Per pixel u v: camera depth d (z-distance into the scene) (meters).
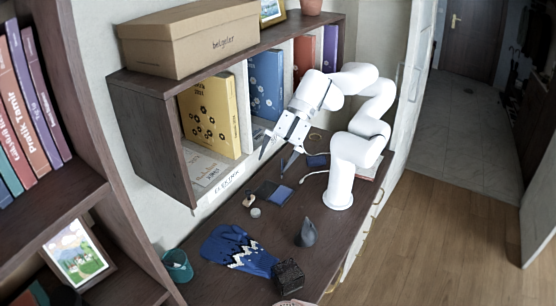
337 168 1.056
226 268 0.934
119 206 0.379
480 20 3.776
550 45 2.245
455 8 3.951
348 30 1.903
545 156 1.646
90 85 0.578
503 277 1.429
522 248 1.550
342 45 1.196
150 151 0.640
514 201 2.000
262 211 1.152
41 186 0.334
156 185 0.719
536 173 1.765
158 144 0.600
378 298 1.509
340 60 1.238
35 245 0.258
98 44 0.561
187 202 0.661
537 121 2.041
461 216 1.964
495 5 3.457
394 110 2.234
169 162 0.611
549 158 1.513
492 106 3.547
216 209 1.185
